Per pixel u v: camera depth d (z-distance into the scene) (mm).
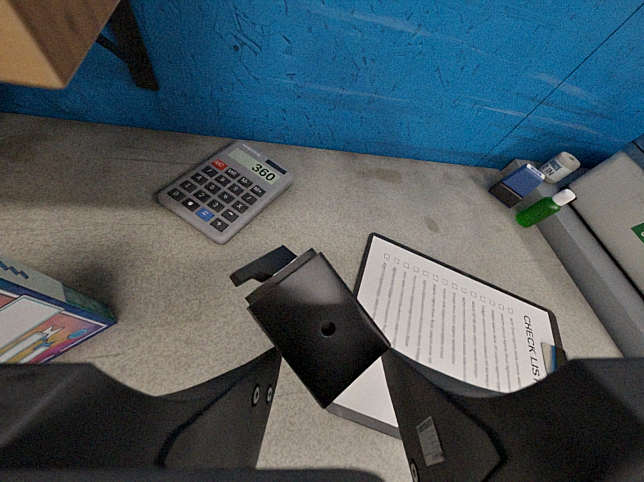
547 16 291
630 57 357
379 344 118
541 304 370
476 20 283
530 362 306
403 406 101
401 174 436
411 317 292
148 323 220
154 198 283
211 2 233
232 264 269
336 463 208
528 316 344
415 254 344
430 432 75
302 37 270
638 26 319
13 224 230
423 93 354
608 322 384
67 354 195
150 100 302
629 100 431
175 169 310
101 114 307
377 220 363
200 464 58
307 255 121
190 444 54
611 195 416
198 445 57
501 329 320
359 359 115
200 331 229
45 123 292
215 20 245
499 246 411
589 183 443
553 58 339
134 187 283
